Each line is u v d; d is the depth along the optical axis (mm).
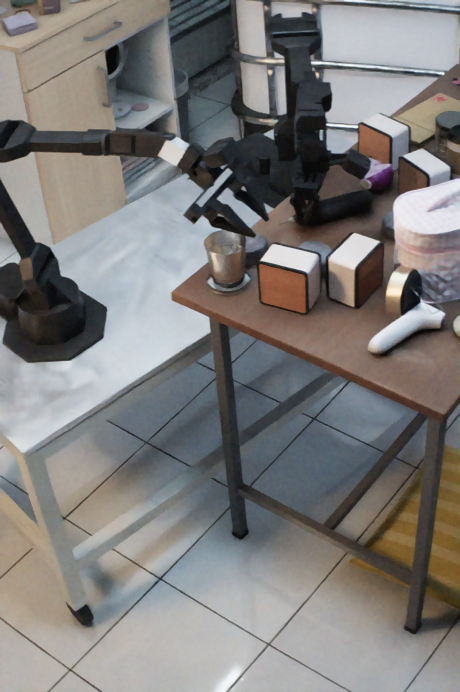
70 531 2350
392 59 2844
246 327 1724
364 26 2795
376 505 2346
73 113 2893
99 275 2127
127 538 2325
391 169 1964
